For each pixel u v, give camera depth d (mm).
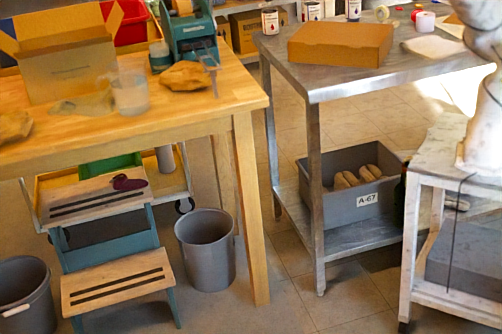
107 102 1771
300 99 3771
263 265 2147
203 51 1948
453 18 2185
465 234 2009
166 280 2072
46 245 2703
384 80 1819
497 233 1998
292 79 1886
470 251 1934
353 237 2239
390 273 2336
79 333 2050
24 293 2299
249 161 1904
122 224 2788
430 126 3315
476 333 2043
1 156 1599
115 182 2164
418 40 1977
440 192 2100
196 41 2015
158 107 1763
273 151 2495
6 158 1606
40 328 2148
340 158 2485
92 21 2007
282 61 1984
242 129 1838
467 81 3768
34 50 1713
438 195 2110
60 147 1636
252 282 2186
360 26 1989
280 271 2406
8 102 1902
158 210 2859
